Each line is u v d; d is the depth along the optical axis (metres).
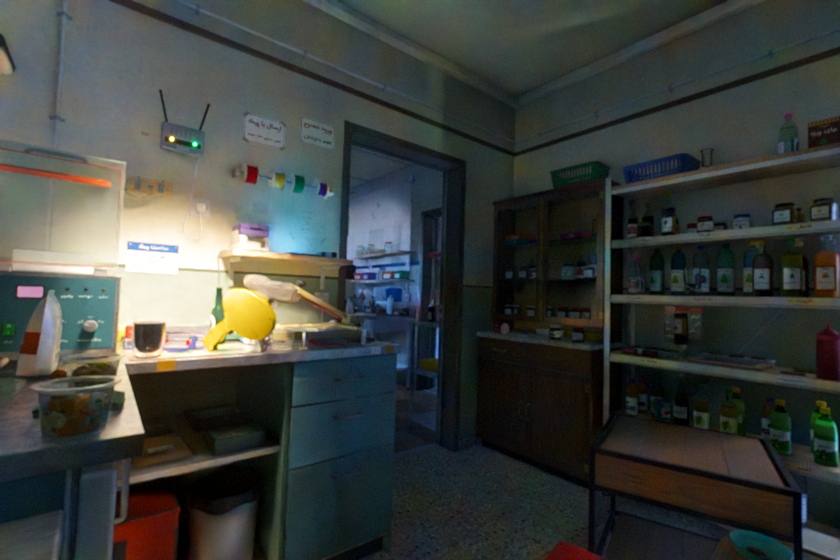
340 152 2.347
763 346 2.047
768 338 2.033
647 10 2.291
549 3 2.260
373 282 5.621
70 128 1.595
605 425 1.760
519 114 3.351
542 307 2.781
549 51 2.694
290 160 2.158
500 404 2.832
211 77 1.920
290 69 2.153
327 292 2.282
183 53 1.847
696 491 1.314
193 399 1.826
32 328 0.927
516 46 2.652
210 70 1.917
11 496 0.504
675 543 1.675
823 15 1.935
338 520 1.557
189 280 1.849
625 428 1.730
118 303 1.199
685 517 2.088
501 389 2.832
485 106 3.153
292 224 2.159
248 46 2.029
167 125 1.773
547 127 3.129
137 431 0.593
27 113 1.518
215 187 1.924
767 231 1.794
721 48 2.255
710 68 2.292
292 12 2.177
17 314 1.063
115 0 1.681
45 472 0.522
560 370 2.483
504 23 2.434
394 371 1.734
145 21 1.757
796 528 1.176
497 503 2.173
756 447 1.544
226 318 1.377
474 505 2.145
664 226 2.187
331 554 1.537
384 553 1.722
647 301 2.177
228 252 1.811
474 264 3.047
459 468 2.606
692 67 2.364
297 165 2.182
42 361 0.935
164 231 1.790
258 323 1.370
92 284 1.161
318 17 2.272
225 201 1.951
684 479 1.334
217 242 1.926
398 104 2.618
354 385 1.610
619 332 2.571
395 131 2.599
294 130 2.174
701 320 2.261
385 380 1.704
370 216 5.775
